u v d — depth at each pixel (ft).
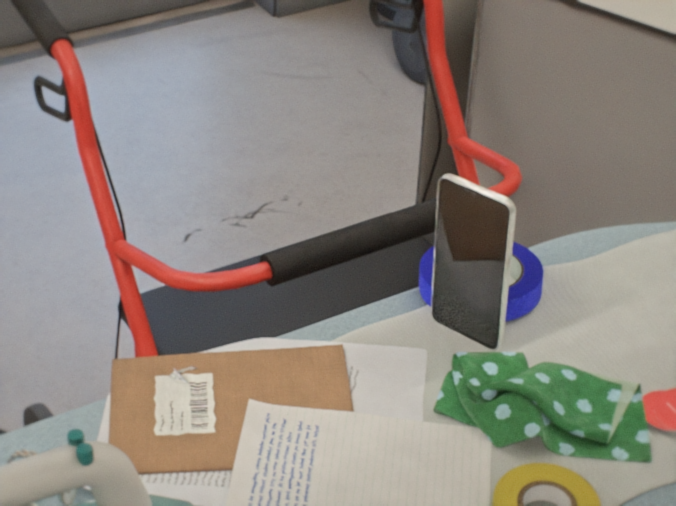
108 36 11.819
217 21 12.128
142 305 5.535
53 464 3.041
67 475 3.049
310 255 5.179
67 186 9.928
